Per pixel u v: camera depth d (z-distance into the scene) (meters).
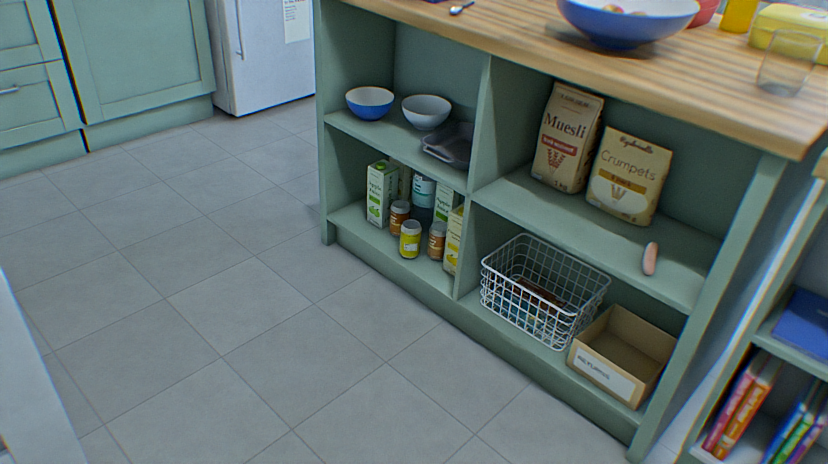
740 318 1.682
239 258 2.039
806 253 1.165
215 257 2.036
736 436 1.247
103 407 1.520
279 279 1.962
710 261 1.322
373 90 1.855
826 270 1.196
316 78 1.772
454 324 1.832
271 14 2.720
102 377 1.597
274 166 2.560
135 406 1.528
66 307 1.802
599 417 1.545
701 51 1.246
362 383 1.629
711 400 1.237
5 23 2.081
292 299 1.887
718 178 1.347
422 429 1.520
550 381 1.624
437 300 1.846
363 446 1.470
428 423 1.536
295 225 2.215
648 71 1.128
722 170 1.334
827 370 1.052
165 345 1.701
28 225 2.124
